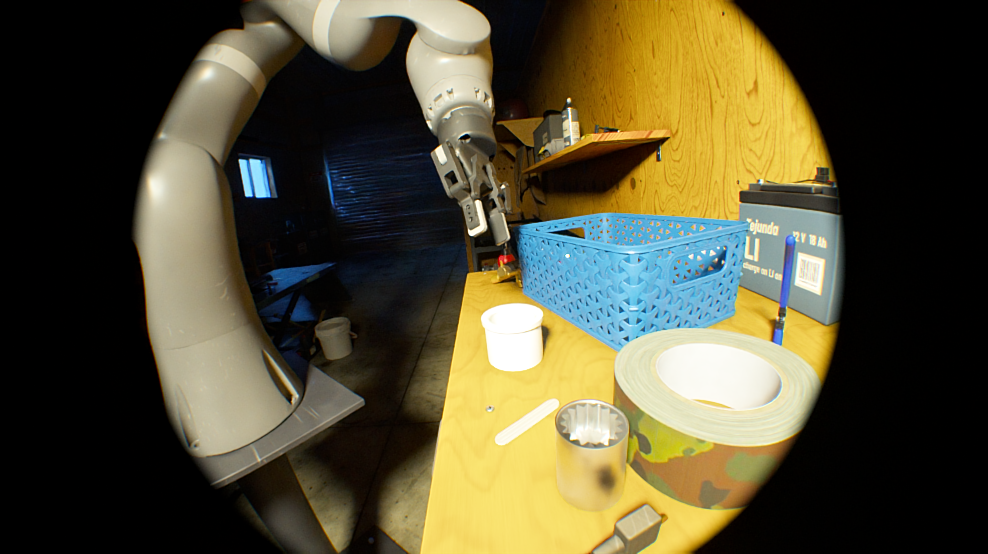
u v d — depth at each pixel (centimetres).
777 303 36.3
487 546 14.3
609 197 119.9
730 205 57.9
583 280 34.7
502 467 19.4
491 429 23.0
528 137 214.9
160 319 33.7
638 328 29.7
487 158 41.6
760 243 38.6
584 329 36.6
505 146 287.2
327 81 579.8
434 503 17.1
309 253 583.4
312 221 598.2
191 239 33.9
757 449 12.2
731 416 14.5
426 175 653.7
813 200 29.0
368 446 135.7
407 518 99.3
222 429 36.8
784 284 25.6
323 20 41.4
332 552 55.7
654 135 74.7
